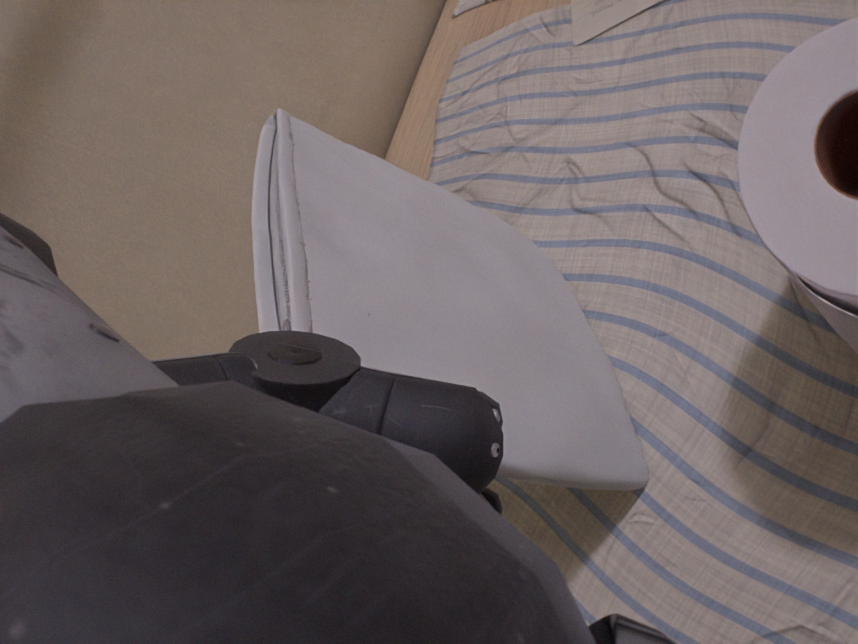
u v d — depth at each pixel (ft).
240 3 1.283
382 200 0.711
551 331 0.735
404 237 0.672
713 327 0.702
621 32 0.961
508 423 0.583
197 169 1.328
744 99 0.729
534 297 0.763
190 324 1.395
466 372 0.580
